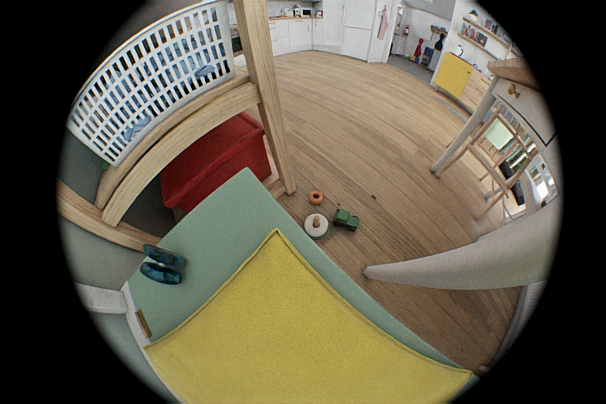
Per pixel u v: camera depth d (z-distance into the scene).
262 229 0.158
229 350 0.064
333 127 0.913
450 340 0.267
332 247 0.570
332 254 0.556
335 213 0.639
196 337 0.069
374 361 0.061
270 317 0.085
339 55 2.203
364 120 0.962
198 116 0.201
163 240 0.145
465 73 0.903
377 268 0.412
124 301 0.072
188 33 0.093
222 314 0.086
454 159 0.585
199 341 0.067
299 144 0.839
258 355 0.064
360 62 1.943
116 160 0.126
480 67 0.697
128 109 0.102
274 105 0.299
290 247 0.128
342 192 0.686
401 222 0.607
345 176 0.728
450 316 0.345
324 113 0.998
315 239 0.573
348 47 1.929
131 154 0.147
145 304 0.090
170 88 0.151
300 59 1.952
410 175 0.731
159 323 0.082
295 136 0.874
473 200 0.638
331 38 2.010
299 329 0.080
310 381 0.051
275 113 0.318
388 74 1.672
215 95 0.220
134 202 0.284
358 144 0.837
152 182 0.460
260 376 0.052
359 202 0.660
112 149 0.117
